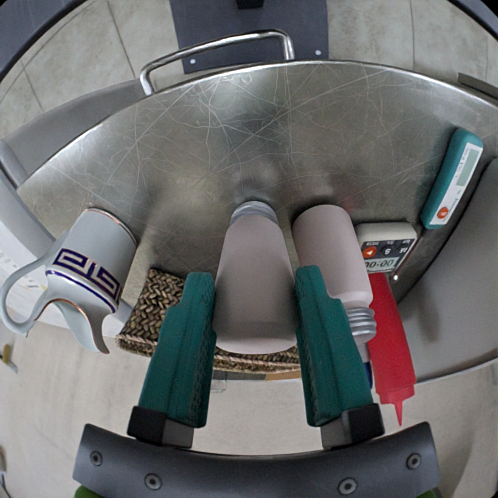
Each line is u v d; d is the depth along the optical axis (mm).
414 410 337
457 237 161
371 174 135
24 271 93
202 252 217
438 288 205
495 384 219
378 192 147
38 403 495
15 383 556
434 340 200
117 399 532
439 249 201
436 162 113
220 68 621
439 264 203
